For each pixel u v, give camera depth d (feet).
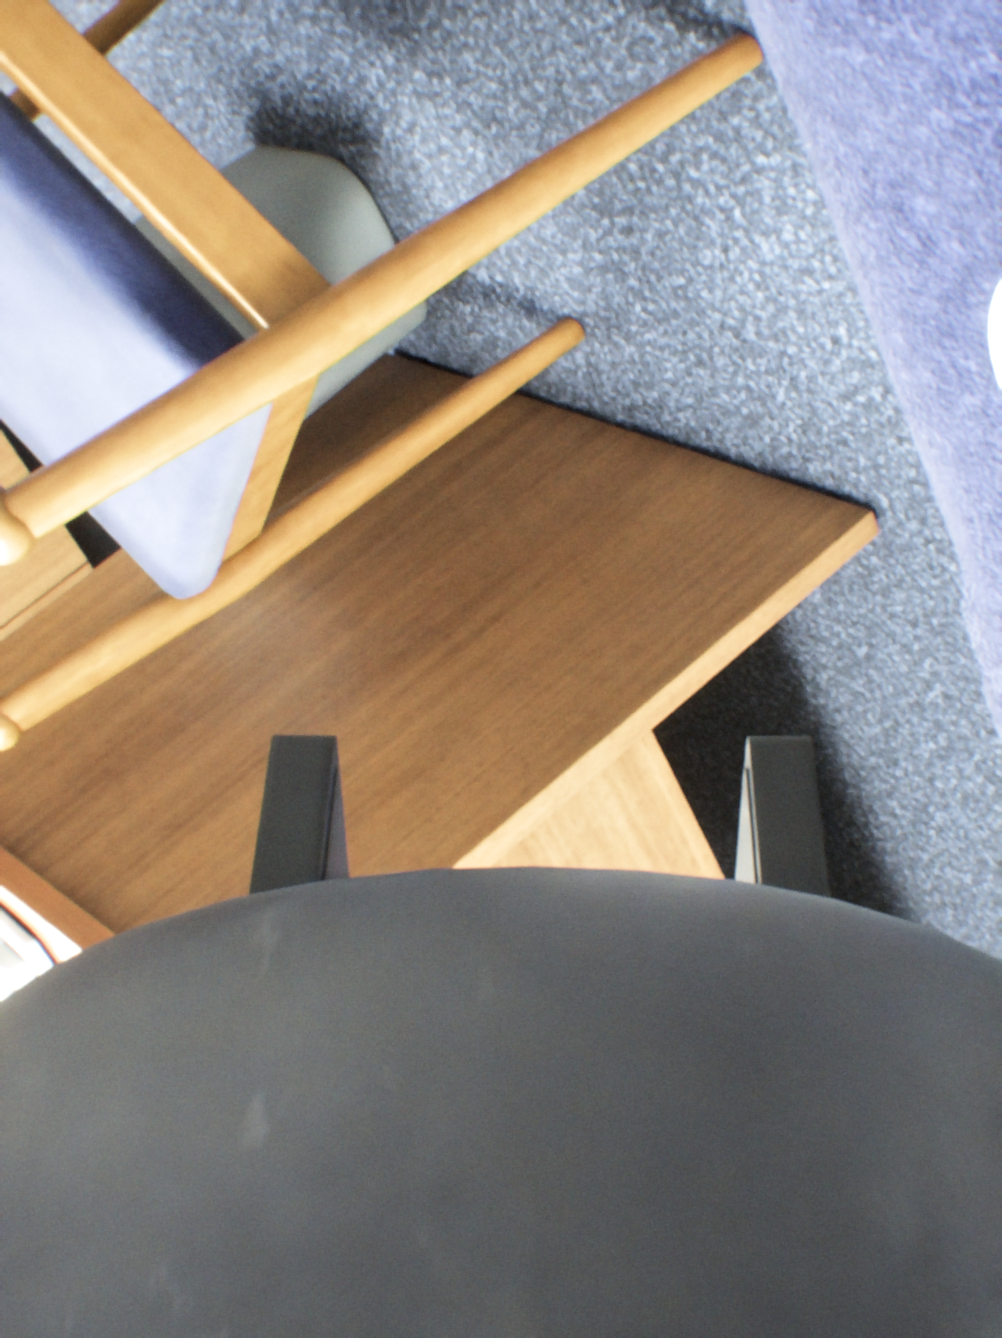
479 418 7.788
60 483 4.855
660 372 7.059
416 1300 0.333
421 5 6.562
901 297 1.968
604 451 7.368
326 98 7.394
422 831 6.270
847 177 1.914
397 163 7.354
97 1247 0.354
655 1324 0.329
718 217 6.223
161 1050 0.384
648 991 0.381
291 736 0.508
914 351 2.012
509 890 0.405
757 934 0.399
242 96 7.831
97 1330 0.340
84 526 12.626
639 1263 0.338
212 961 0.400
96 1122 0.376
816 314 6.205
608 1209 0.346
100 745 7.117
